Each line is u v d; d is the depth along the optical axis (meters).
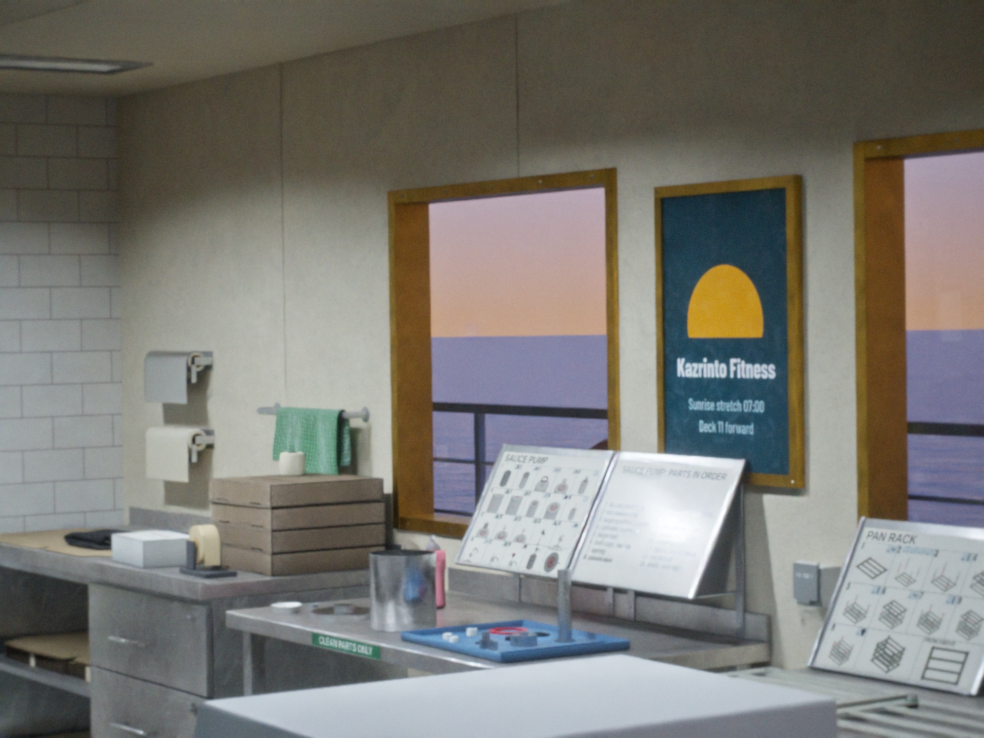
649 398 5.174
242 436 6.822
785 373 4.761
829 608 4.512
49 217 7.371
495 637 4.955
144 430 7.386
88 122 7.443
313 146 6.420
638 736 2.580
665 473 5.057
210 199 6.955
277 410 6.472
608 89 5.271
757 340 4.832
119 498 7.520
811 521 4.732
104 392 7.486
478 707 2.707
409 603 5.082
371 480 6.045
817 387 4.706
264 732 2.626
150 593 6.047
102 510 7.487
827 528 4.692
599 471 5.255
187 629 5.820
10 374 7.303
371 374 6.190
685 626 5.061
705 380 4.979
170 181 7.180
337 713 2.680
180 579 5.809
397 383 6.060
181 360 6.963
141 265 7.372
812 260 4.708
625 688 2.829
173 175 7.161
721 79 4.934
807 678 4.283
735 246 4.883
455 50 5.802
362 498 6.031
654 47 5.125
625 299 5.239
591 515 5.192
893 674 4.299
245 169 6.761
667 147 5.096
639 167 5.182
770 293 4.793
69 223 7.410
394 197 6.044
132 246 7.424
